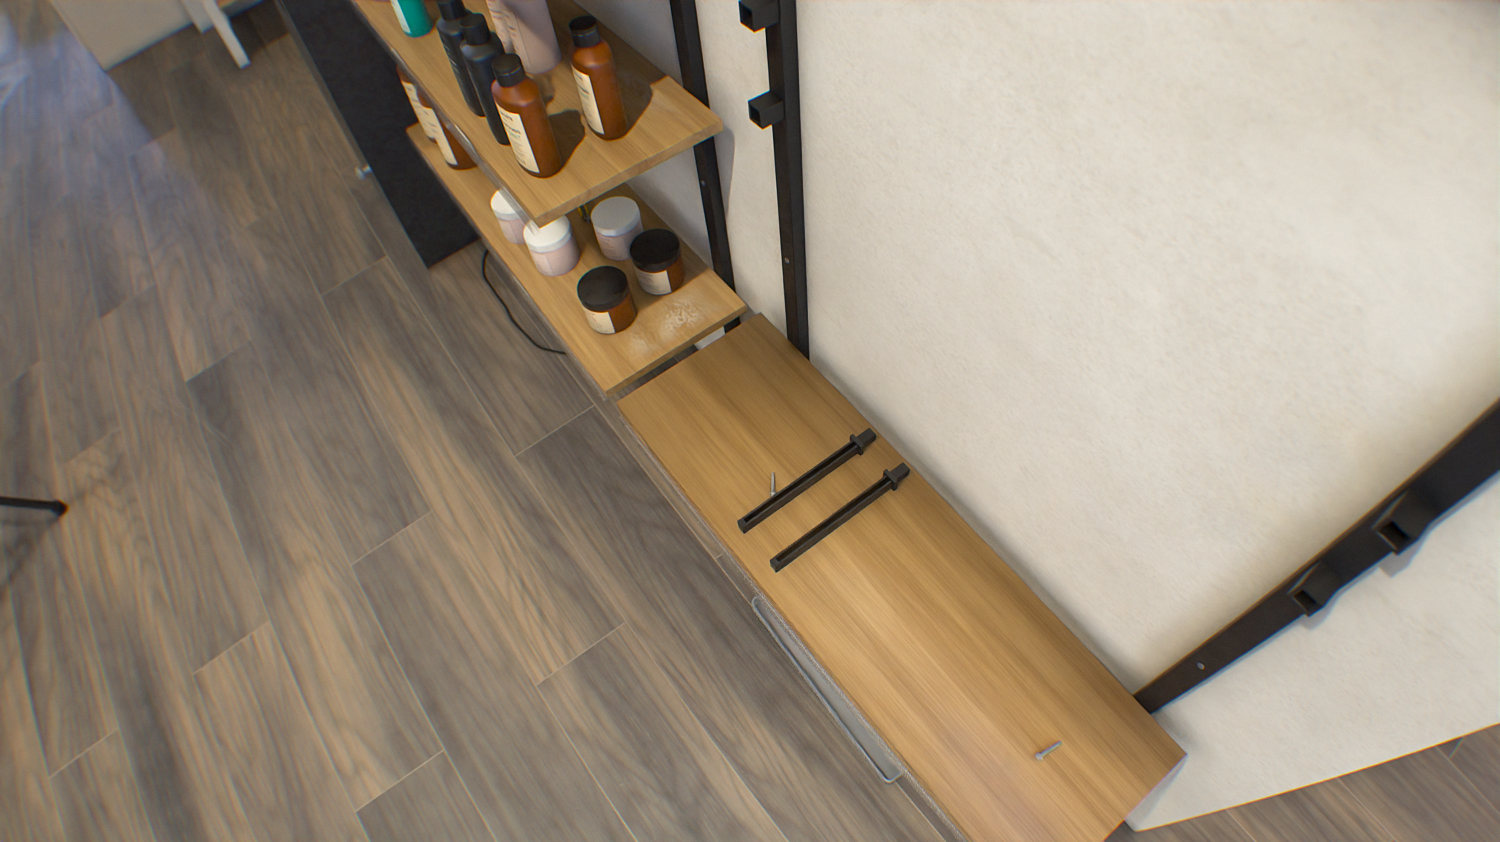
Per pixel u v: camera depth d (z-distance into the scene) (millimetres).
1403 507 462
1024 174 645
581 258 1359
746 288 1320
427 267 1924
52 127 2414
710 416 1174
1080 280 665
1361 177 409
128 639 1457
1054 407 803
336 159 2168
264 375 1784
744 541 1077
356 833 1284
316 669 1432
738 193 1130
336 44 1400
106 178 2221
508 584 1517
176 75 2493
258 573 1531
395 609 1493
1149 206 556
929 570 1051
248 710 1390
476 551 1552
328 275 1935
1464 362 413
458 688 1417
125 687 1406
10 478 1659
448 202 1835
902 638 1007
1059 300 702
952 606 1026
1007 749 935
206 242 2028
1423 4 326
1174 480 707
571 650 1452
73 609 1489
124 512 1607
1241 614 717
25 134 2413
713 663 1437
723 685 1417
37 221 2144
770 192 1046
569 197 924
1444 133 354
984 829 890
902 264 885
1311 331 498
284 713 1389
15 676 1409
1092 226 616
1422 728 590
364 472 1645
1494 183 345
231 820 1286
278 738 1365
